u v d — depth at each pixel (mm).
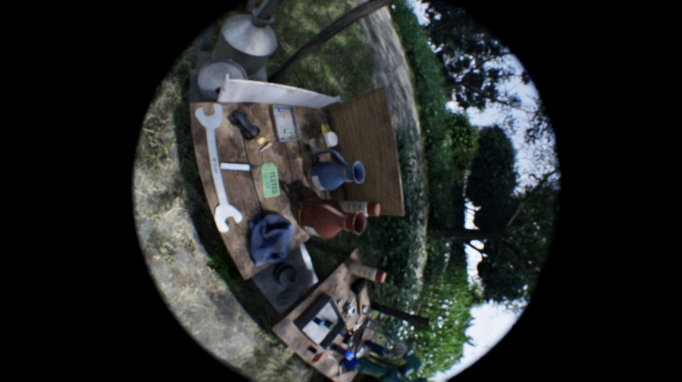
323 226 468
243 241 368
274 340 1066
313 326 540
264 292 870
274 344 1052
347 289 763
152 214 491
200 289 682
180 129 638
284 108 475
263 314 1053
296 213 527
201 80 350
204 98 574
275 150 462
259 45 451
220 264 759
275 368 952
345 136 652
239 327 837
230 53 410
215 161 307
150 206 483
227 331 740
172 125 547
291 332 448
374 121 551
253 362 797
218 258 740
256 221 403
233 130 347
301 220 515
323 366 551
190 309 566
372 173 629
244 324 882
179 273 585
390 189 600
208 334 598
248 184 390
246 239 376
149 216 471
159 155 533
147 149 451
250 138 364
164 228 555
